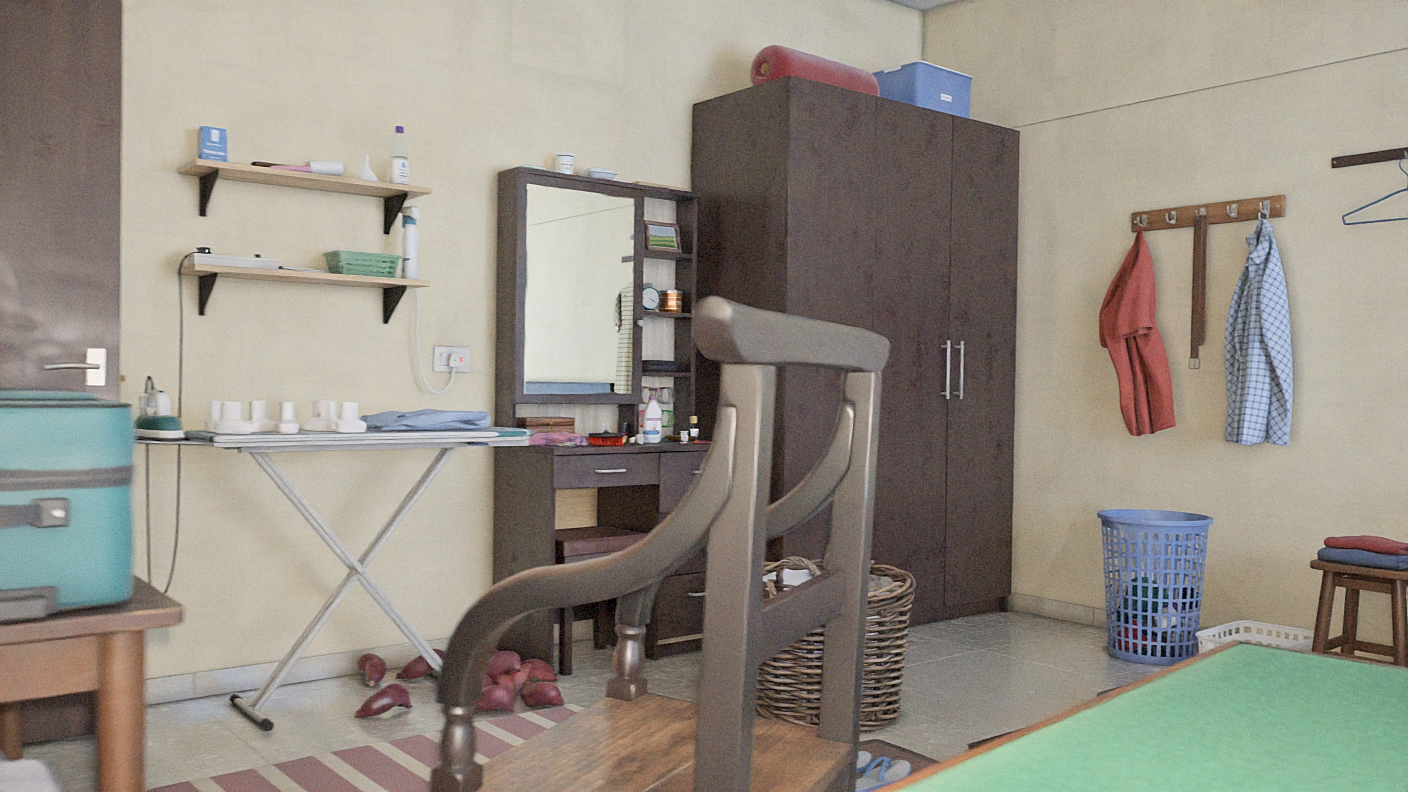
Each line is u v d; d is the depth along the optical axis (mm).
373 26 3751
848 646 1830
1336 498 3941
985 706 3483
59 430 1222
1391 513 3803
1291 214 4064
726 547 1360
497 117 4038
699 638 4149
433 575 3922
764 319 1372
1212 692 980
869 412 1814
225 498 3492
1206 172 4313
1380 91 3834
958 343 4699
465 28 3955
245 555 3532
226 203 3476
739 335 1299
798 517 1864
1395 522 3793
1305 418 4024
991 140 4807
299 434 3179
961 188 4691
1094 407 4688
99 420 1247
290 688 3568
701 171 4504
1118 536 4093
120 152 3063
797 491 1865
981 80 5138
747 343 1324
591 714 1892
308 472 3648
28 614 1172
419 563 3889
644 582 1403
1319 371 3987
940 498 4651
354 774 2775
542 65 4146
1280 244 4094
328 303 3677
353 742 3049
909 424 4526
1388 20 3808
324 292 3668
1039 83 4894
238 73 3490
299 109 3607
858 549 1823
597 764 1669
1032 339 4928
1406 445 3768
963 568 4748
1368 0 3857
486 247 4021
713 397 4439
